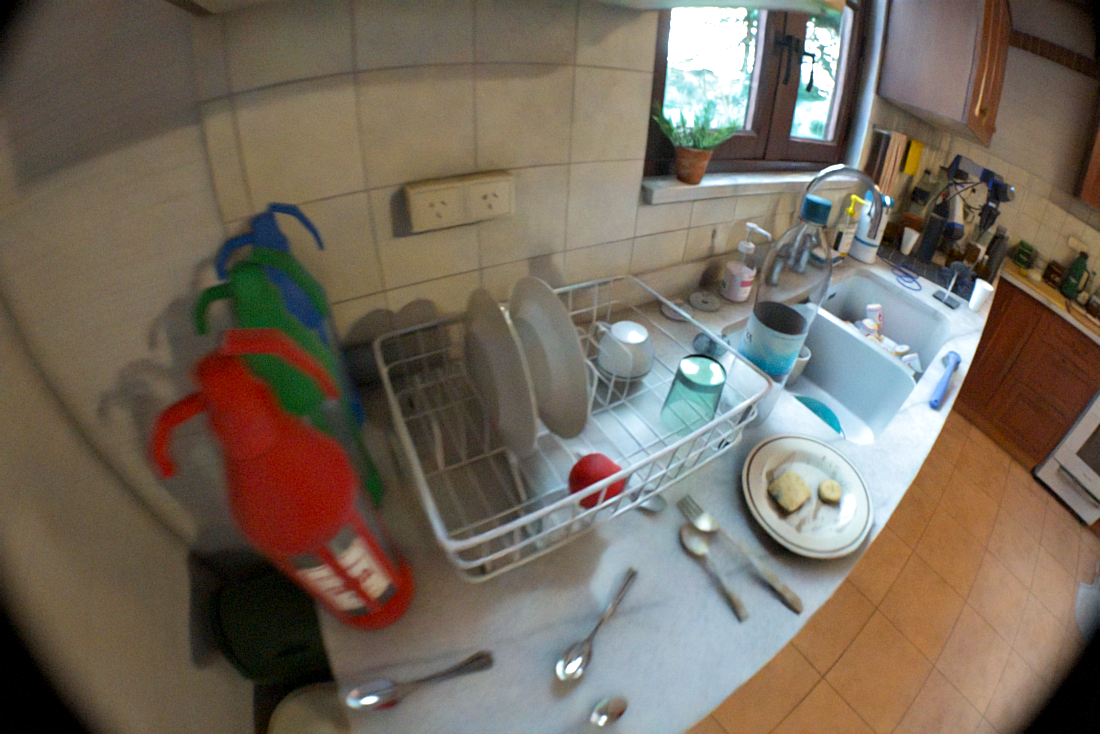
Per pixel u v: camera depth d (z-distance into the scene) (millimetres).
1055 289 1214
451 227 562
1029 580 765
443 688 271
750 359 504
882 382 768
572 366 414
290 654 509
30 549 170
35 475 229
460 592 358
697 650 306
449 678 280
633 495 465
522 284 486
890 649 793
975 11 556
